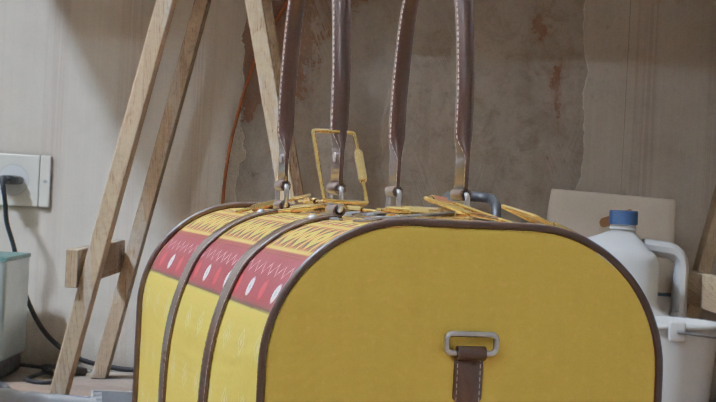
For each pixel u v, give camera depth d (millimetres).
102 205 2315
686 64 2876
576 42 2875
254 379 1115
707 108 2877
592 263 1141
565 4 2875
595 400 1142
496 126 2876
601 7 2875
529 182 2877
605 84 2876
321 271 1093
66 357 2317
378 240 1102
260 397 1083
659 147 2877
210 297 1301
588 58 2876
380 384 1103
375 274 1102
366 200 1246
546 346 1133
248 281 1209
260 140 2876
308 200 1493
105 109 2875
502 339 1125
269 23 2734
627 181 2877
